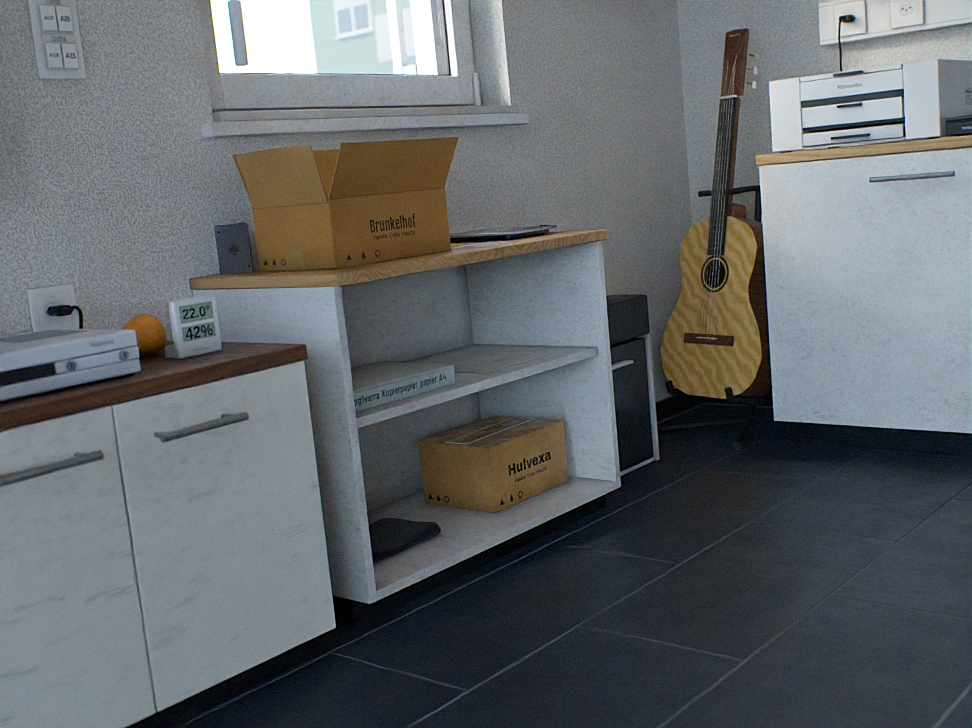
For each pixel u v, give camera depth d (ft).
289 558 5.893
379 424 8.311
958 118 8.434
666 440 10.464
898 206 8.814
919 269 8.798
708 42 11.174
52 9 6.324
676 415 11.429
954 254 8.613
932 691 5.247
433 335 8.719
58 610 4.930
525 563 7.504
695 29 11.236
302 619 5.970
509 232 7.880
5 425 4.719
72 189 6.489
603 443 8.444
